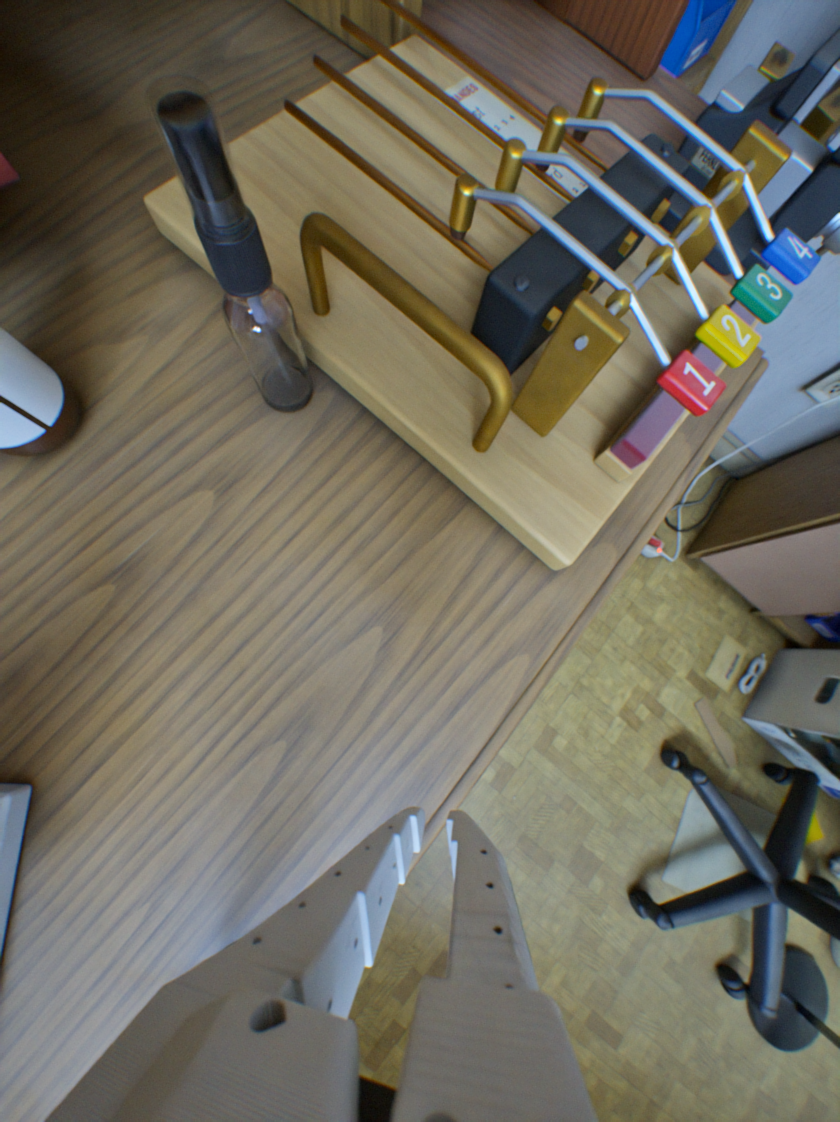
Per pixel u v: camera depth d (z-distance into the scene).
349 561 0.158
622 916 0.788
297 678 0.148
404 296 0.114
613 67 0.263
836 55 0.160
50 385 0.136
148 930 0.129
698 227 0.126
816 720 0.750
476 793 0.795
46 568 0.144
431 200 0.171
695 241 0.162
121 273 0.168
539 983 0.748
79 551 0.147
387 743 0.148
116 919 0.128
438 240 0.167
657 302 0.176
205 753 0.140
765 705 0.865
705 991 0.781
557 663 0.162
